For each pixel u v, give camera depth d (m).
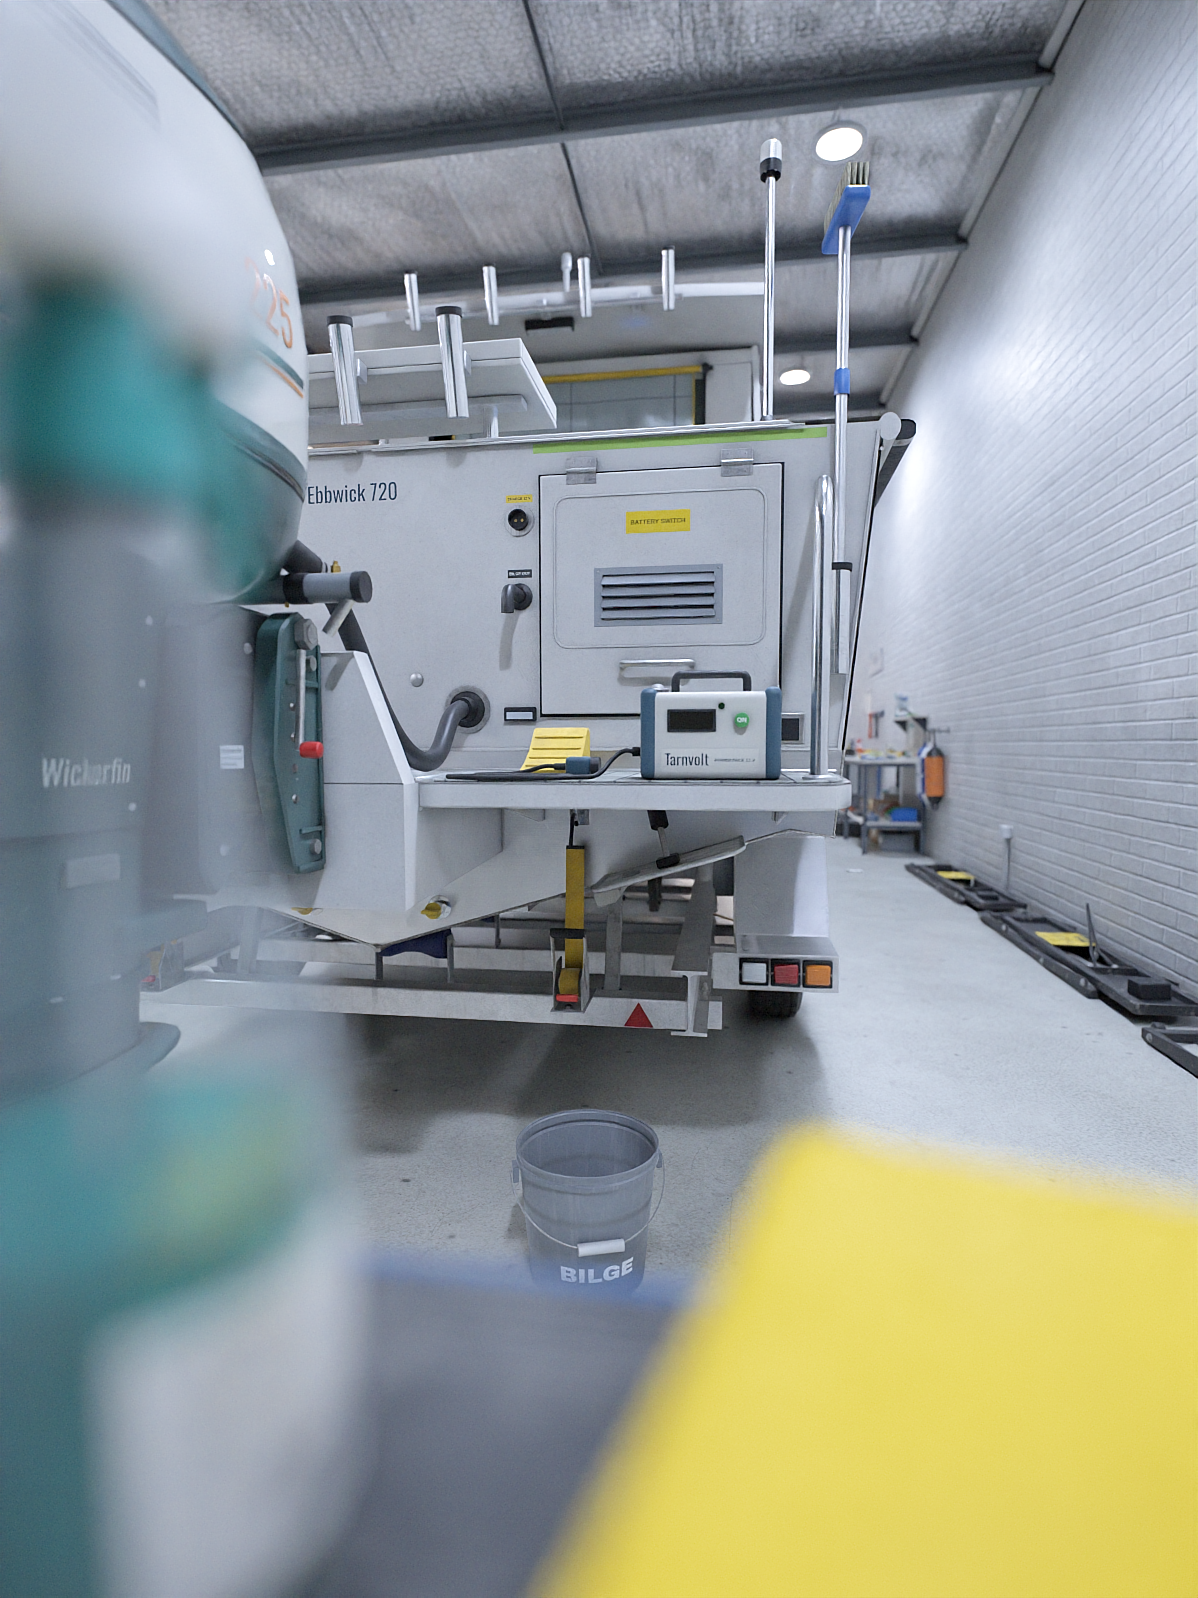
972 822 6.329
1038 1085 2.521
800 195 6.086
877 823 7.804
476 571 2.003
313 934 3.351
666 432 1.896
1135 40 3.861
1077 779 4.428
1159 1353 0.118
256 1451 0.118
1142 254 3.776
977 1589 0.085
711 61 4.866
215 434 0.163
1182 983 3.388
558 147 5.580
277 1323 0.121
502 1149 2.127
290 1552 0.124
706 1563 0.088
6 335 0.110
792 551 1.886
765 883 2.869
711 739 1.440
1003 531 5.671
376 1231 1.769
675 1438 0.106
